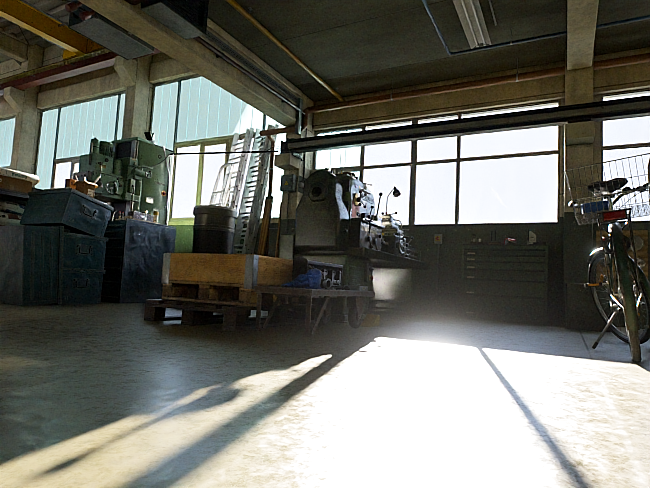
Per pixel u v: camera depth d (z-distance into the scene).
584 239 5.321
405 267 5.537
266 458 0.793
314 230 3.918
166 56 9.508
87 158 7.020
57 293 4.110
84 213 4.414
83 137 10.730
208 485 0.677
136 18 4.527
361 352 2.147
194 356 1.794
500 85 6.279
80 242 4.390
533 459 0.856
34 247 3.921
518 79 5.870
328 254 4.087
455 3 4.724
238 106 8.586
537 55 5.832
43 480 0.666
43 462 0.728
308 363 1.771
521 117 5.507
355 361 1.878
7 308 3.524
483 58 5.976
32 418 0.941
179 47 5.053
